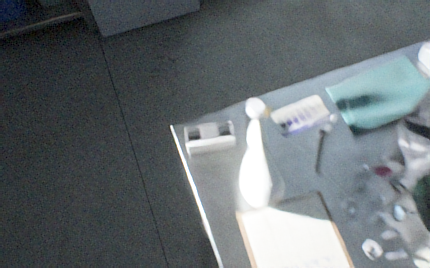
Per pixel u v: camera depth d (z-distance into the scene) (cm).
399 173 76.8
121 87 180.7
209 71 184.2
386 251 71.0
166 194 158.7
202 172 77.6
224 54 188.3
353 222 73.2
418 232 72.4
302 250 70.7
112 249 149.7
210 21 197.0
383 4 200.5
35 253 149.5
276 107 83.8
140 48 190.1
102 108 176.0
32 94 179.4
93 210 156.2
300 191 75.8
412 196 68.2
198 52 188.9
